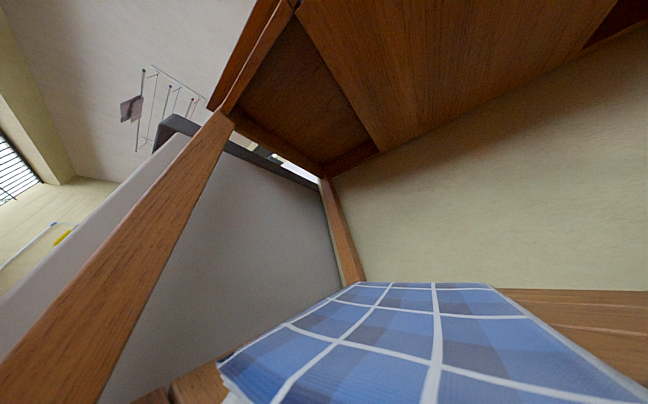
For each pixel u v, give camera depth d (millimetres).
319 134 483
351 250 394
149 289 110
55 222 2160
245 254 264
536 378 56
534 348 71
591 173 238
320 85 345
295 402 57
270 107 380
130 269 109
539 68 279
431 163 408
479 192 317
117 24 1114
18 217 2000
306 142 510
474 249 287
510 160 307
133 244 116
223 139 258
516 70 277
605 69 274
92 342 85
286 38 266
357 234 465
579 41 245
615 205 214
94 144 2053
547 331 80
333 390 58
